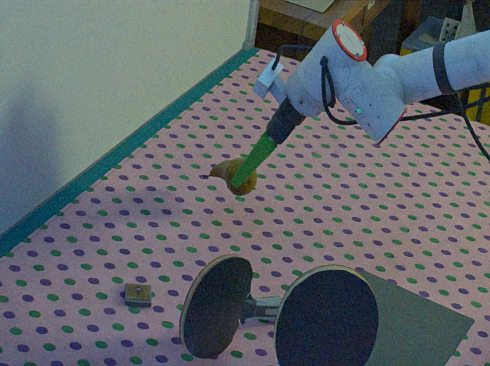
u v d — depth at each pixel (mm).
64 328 1785
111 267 1964
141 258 2009
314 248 2162
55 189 2140
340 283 1584
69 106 2123
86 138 2219
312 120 2655
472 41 2067
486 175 2585
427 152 2629
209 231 2137
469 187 2516
